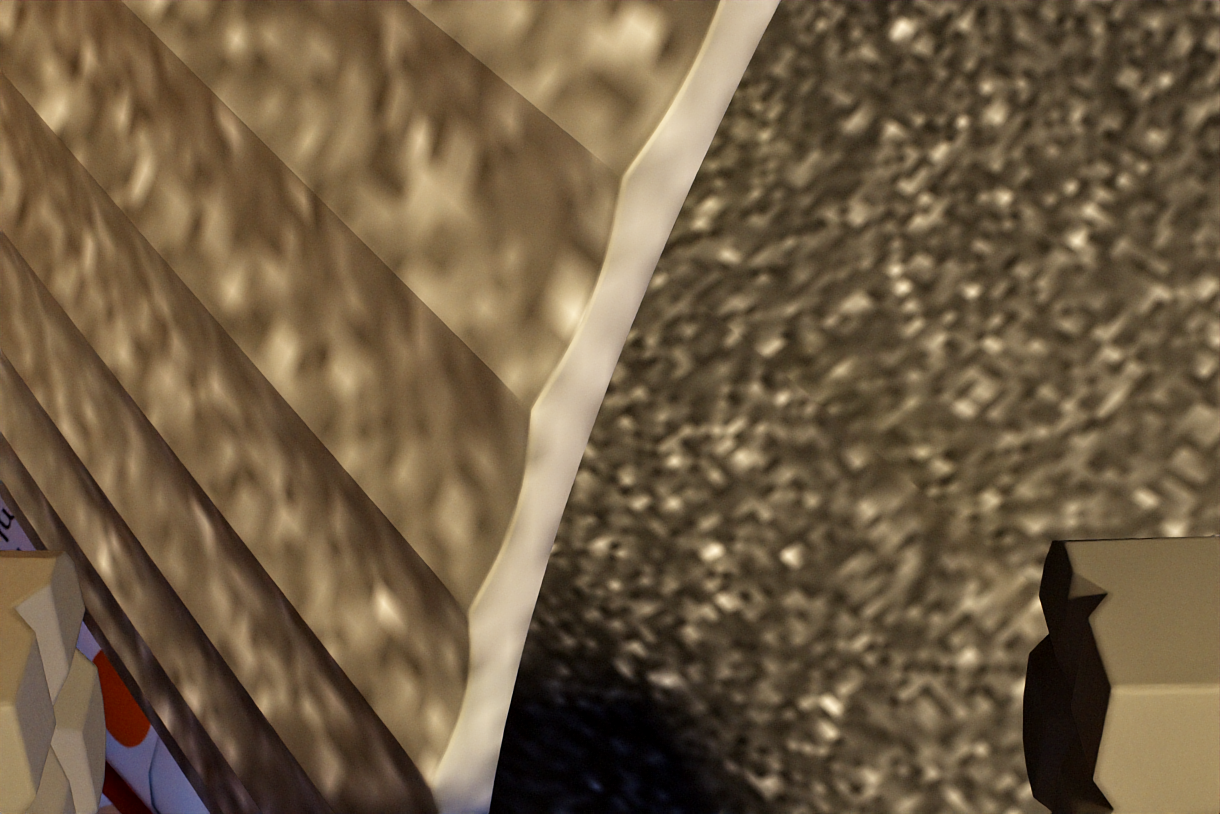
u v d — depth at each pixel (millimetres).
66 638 127
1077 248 403
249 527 169
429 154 142
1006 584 391
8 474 235
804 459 405
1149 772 120
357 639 160
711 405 411
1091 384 399
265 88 155
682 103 126
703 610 386
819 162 424
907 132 418
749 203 426
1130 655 119
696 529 396
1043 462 398
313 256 154
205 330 168
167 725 216
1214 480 389
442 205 142
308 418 156
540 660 365
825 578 393
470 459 143
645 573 388
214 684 193
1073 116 404
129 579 203
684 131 127
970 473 400
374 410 151
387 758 163
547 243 134
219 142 161
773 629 386
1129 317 399
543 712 355
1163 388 395
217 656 188
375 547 155
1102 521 393
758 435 408
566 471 141
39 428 212
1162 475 392
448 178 141
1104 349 399
